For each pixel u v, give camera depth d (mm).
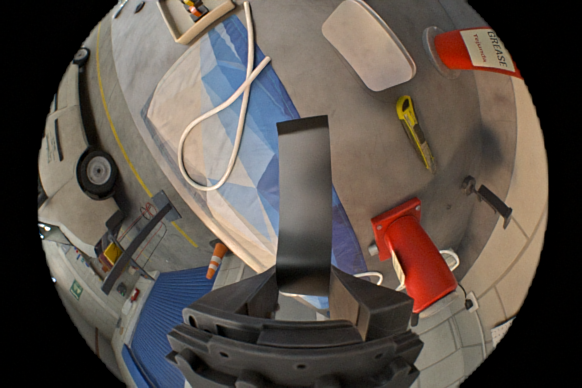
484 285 143
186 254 1914
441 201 223
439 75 114
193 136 184
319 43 124
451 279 99
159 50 107
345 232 262
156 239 1837
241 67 140
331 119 171
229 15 98
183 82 143
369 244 280
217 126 178
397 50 73
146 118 163
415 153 182
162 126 173
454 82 110
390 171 200
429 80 124
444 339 227
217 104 163
